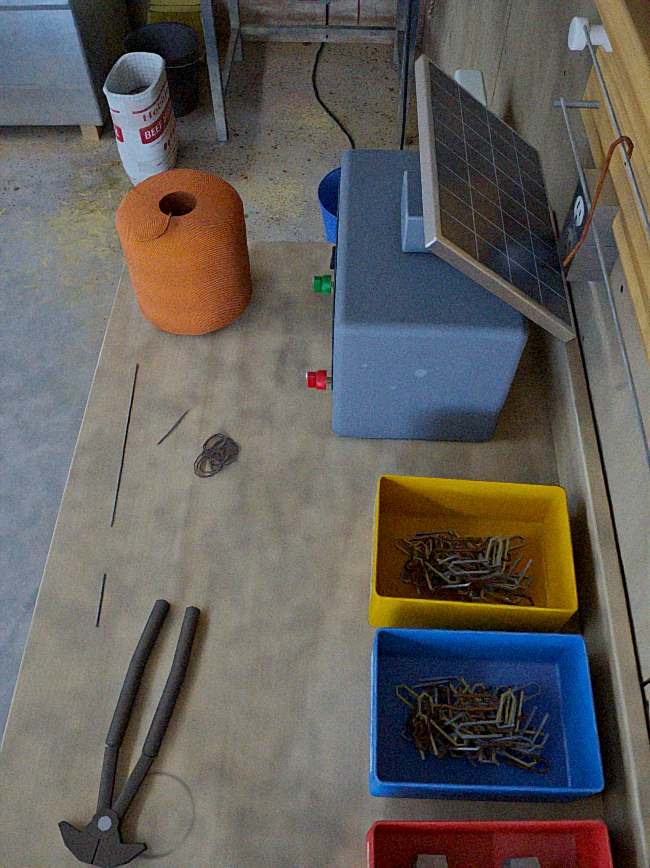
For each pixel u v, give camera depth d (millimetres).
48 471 1943
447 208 678
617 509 760
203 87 2896
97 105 2582
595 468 796
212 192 923
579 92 924
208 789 707
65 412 2045
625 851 633
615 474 770
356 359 788
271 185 2563
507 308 761
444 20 2315
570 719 717
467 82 1281
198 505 876
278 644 785
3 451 1977
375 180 873
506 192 781
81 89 2527
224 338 1015
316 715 745
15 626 1714
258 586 821
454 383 815
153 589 819
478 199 729
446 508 843
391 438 918
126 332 1023
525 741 725
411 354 777
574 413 839
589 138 822
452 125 767
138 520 866
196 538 853
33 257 2380
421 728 716
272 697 755
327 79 2920
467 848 674
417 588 787
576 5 939
